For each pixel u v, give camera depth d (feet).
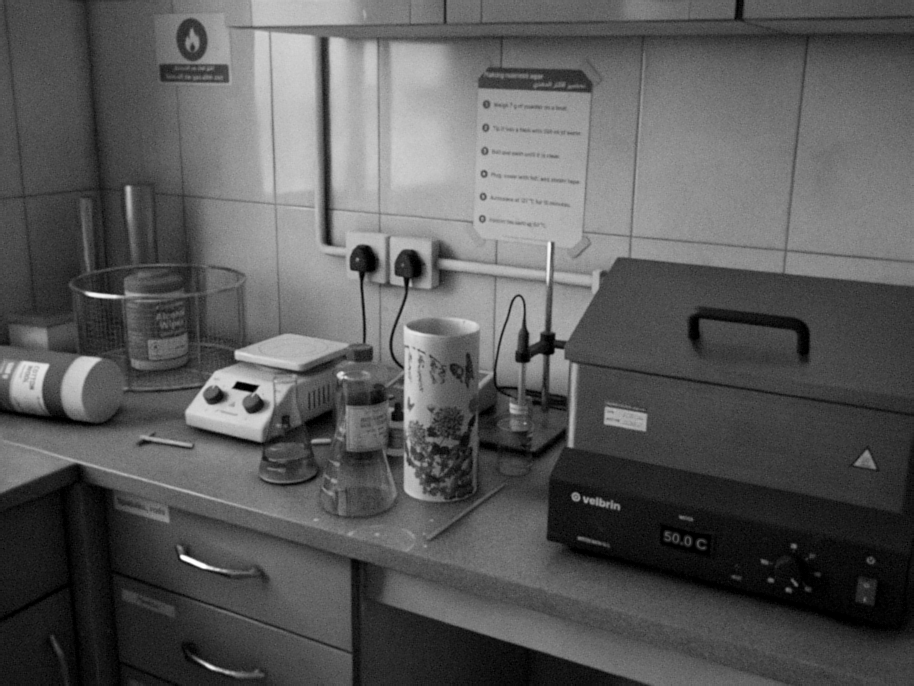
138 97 6.794
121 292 7.309
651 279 3.961
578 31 4.735
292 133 6.233
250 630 4.473
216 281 6.827
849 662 3.116
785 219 4.897
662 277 3.958
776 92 4.784
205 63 6.438
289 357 5.161
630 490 3.596
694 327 3.578
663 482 3.590
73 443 4.868
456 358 4.101
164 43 6.568
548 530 3.789
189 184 6.747
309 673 4.351
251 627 4.465
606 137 5.247
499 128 5.530
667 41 4.981
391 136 5.887
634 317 3.788
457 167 5.719
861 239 4.747
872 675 3.049
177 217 6.869
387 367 6.257
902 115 4.542
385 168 5.957
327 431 5.095
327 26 4.775
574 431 3.796
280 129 6.271
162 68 6.625
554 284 5.587
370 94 5.892
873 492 3.299
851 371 3.323
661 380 3.574
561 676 6.017
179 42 6.504
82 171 7.011
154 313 5.928
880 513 3.289
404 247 5.882
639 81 5.095
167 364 6.044
